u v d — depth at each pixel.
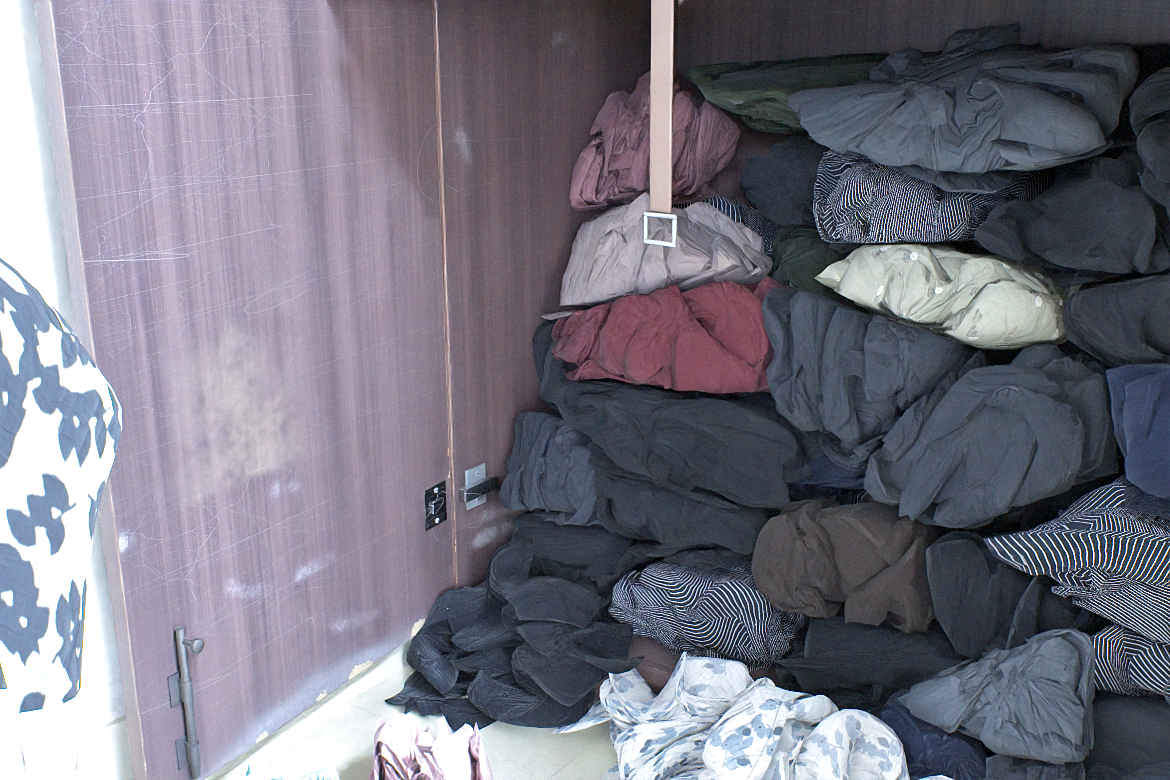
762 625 1.206
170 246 0.983
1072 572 1.007
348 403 1.201
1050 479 1.002
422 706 1.301
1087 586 1.010
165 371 0.998
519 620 1.325
